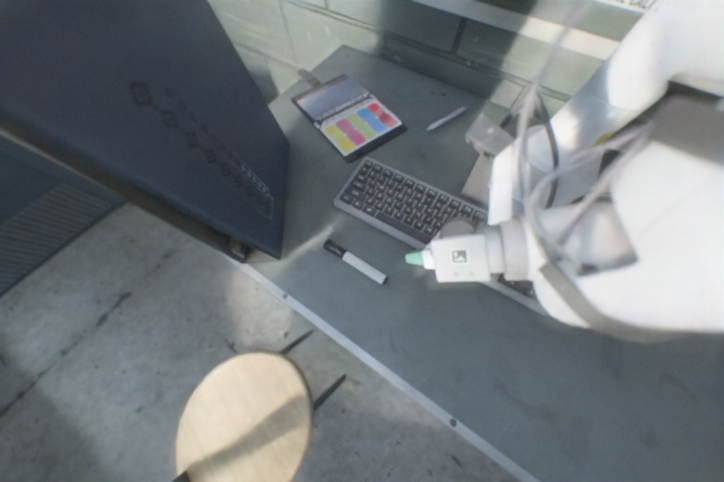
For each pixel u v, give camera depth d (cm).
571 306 16.7
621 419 28.5
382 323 33.0
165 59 18.9
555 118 31.5
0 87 10.1
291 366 52.6
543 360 31.1
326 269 36.3
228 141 26.1
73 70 12.8
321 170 44.4
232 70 28.7
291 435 47.2
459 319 33.3
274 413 48.7
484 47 45.5
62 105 12.1
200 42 23.4
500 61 45.9
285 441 46.8
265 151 35.1
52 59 12.0
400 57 56.6
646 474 26.4
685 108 11.5
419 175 44.0
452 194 42.2
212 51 25.2
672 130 11.9
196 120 21.5
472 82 51.9
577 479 26.2
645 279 12.4
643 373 30.5
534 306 32.8
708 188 10.3
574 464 26.7
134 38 16.5
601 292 14.8
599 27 35.4
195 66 22.3
